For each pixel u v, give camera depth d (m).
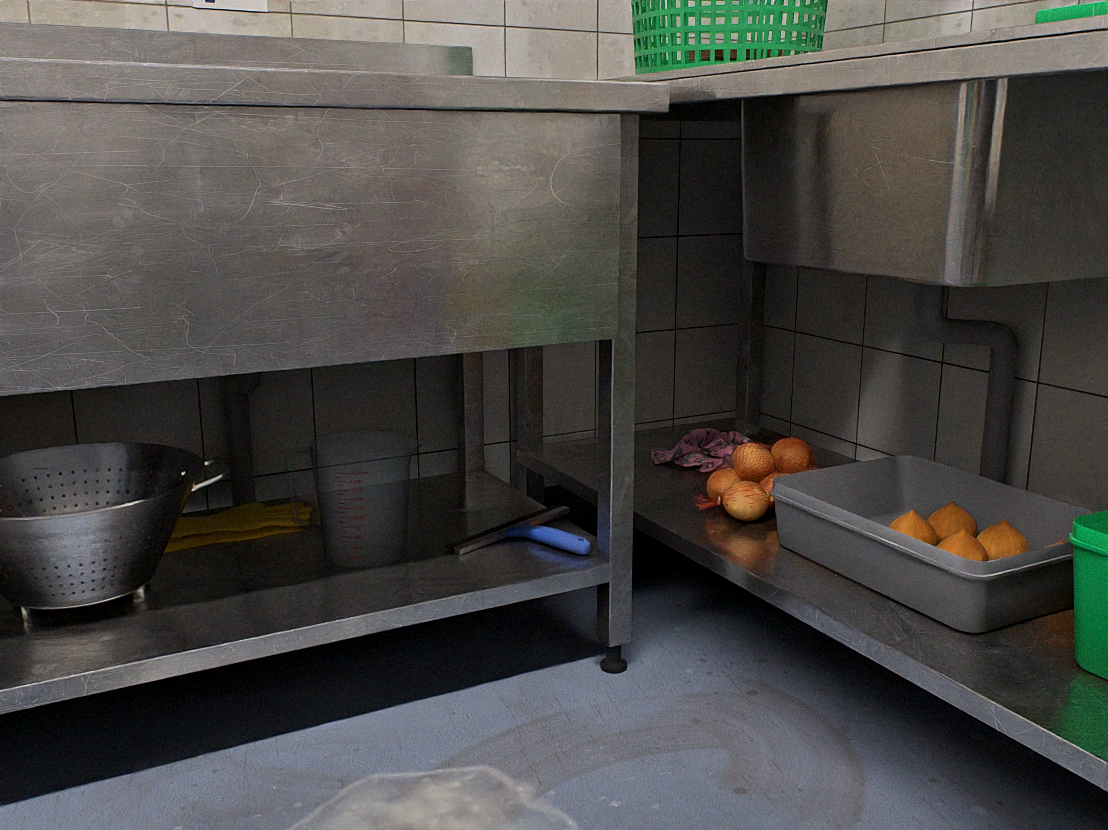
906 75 1.106
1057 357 1.719
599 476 1.569
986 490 1.576
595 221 1.413
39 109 1.084
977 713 1.153
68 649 1.303
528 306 1.392
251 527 1.697
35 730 1.464
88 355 1.152
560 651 1.690
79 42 1.647
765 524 1.677
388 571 1.543
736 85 1.350
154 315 1.176
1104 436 1.662
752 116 1.447
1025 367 1.775
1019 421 1.797
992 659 1.228
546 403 2.192
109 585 1.380
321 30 1.832
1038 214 1.204
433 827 1.249
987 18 1.766
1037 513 1.502
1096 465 1.680
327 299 1.264
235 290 1.211
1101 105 1.208
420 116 1.272
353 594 1.462
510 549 1.628
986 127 1.142
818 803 1.294
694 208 2.267
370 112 1.243
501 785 1.331
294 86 1.187
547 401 2.193
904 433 2.028
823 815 1.270
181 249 1.175
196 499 1.894
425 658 1.668
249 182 1.195
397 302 1.306
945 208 1.184
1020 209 1.188
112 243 1.141
